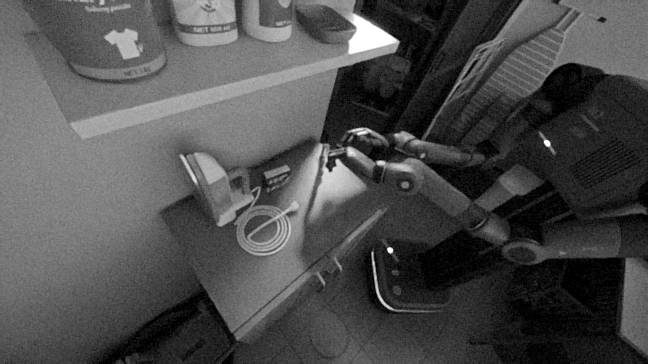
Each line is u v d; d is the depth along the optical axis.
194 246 0.594
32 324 0.616
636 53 1.462
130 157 0.480
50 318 0.646
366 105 2.753
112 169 0.472
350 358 1.285
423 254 1.432
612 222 0.475
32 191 0.404
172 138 0.515
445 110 2.397
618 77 0.524
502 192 1.642
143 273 0.796
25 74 0.306
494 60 1.981
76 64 0.242
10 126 0.330
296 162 0.828
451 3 1.102
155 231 0.689
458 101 2.332
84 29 0.215
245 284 0.566
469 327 1.511
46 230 0.468
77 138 0.395
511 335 1.351
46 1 0.195
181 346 1.022
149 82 0.274
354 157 0.613
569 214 0.725
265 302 0.552
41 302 0.586
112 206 0.532
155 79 0.280
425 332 1.441
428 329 1.454
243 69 0.329
